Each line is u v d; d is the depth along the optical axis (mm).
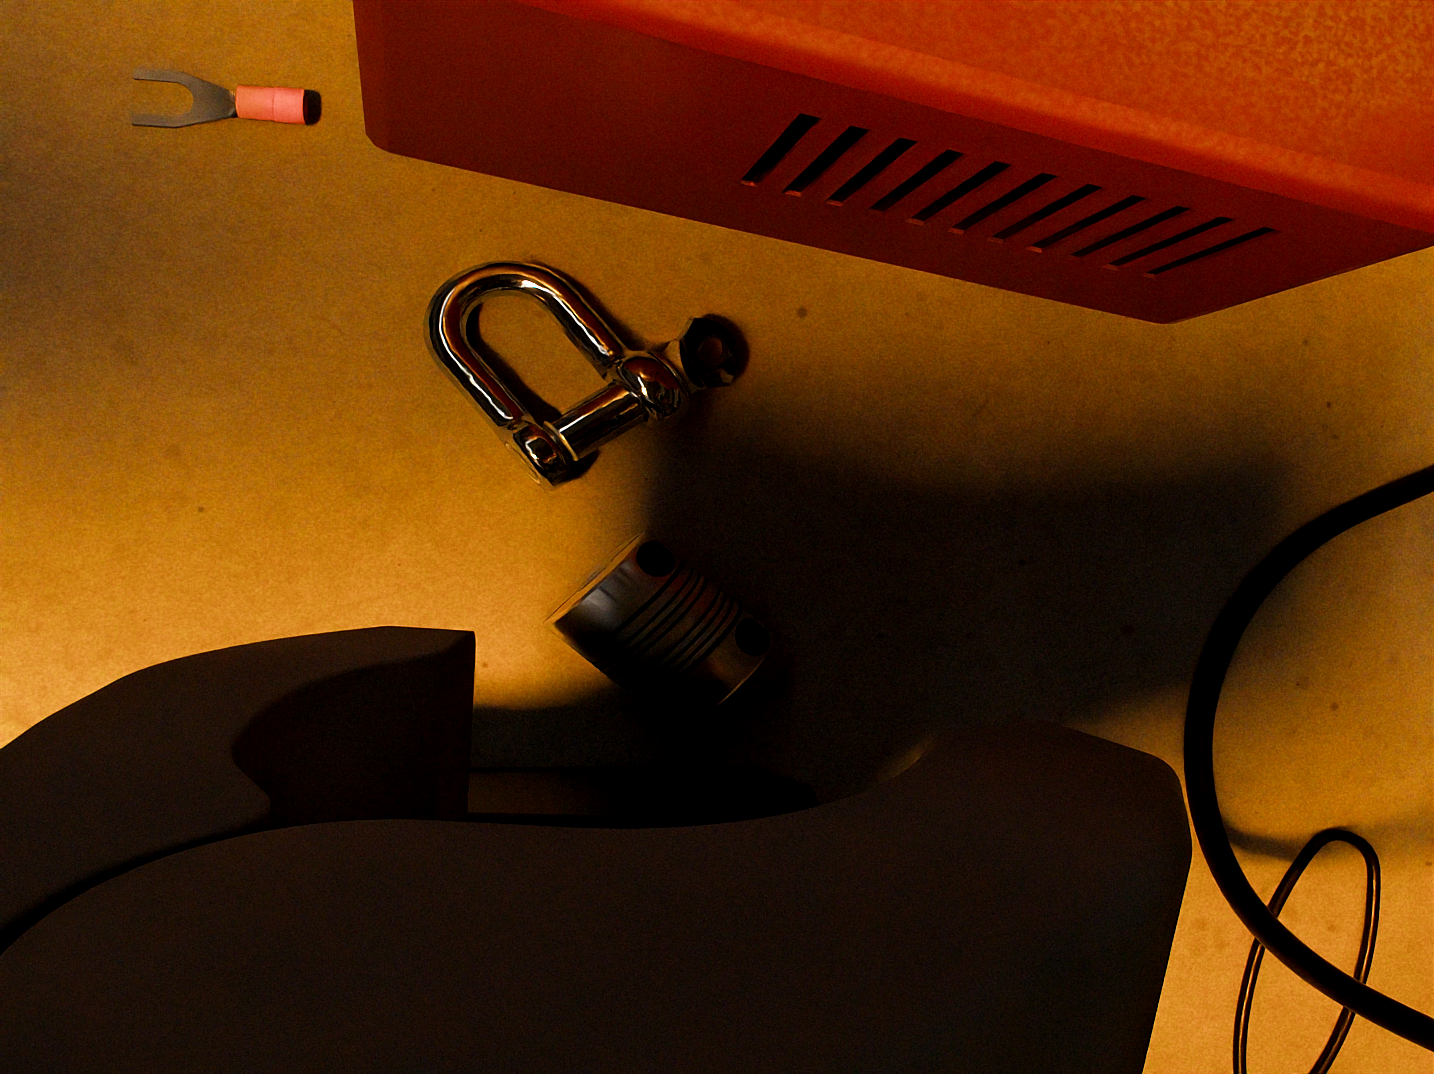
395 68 228
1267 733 338
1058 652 326
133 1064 69
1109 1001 98
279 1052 71
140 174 280
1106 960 95
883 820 106
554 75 220
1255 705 338
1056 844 105
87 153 277
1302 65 217
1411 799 348
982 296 322
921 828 105
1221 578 336
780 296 311
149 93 280
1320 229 236
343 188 289
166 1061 69
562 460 279
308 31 288
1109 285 291
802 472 312
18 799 97
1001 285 305
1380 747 346
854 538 314
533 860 94
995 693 322
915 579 318
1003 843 104
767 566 309
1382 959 345
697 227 307
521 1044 73
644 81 217
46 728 110
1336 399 344
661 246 305
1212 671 327
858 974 83
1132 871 102
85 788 100
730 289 308
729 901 91
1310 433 343
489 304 296
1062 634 326
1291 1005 339
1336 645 343
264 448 284
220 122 283
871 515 315
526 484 297
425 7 201
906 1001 80
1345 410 345
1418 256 351
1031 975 86
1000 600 322
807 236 290
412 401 292
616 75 216
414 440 292
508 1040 73
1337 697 343
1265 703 338
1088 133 211
